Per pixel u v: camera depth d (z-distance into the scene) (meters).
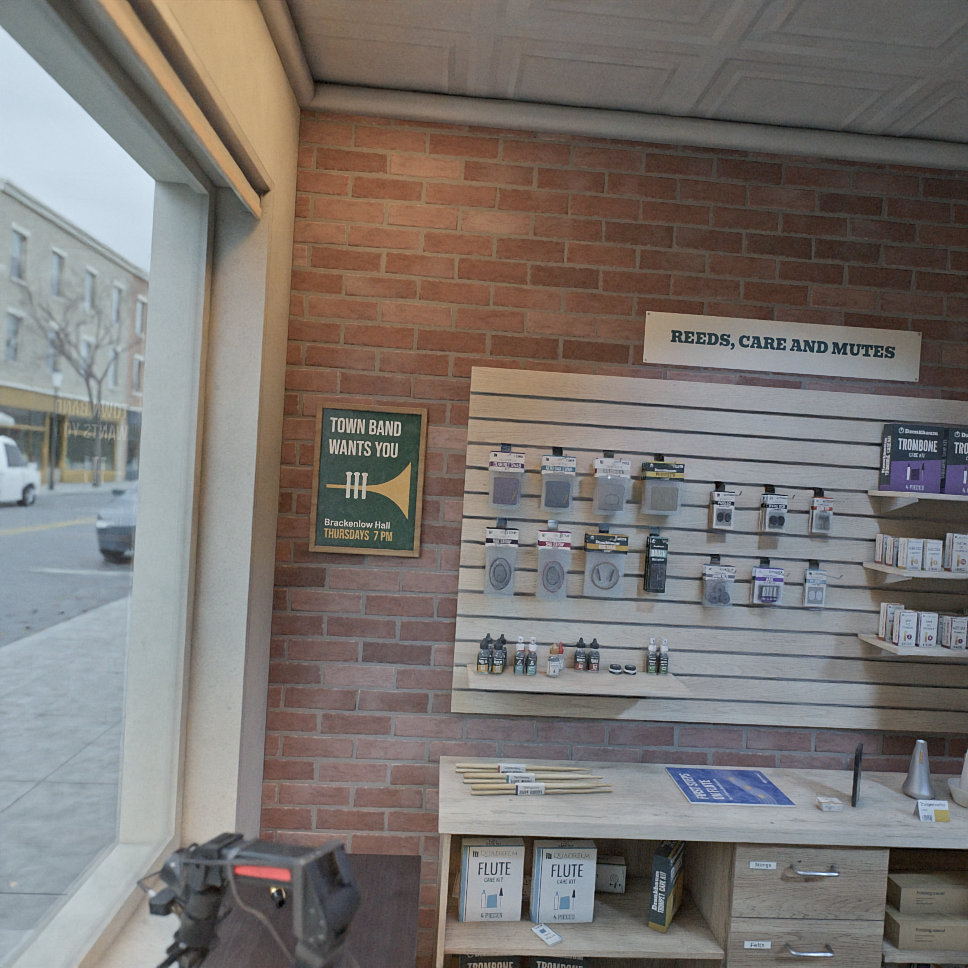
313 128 2.123
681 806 1.928
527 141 2.165
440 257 2.154
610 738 2.214
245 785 1.952
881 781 2.180
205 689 1.860
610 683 2.040
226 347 1.846
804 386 2.233
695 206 2.199
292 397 2.135
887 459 2.172
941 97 1.975
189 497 1.799
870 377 2.240
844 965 1.886
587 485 2.173
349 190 2.136
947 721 2.258
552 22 1.751
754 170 2.206
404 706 2.175
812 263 2.226
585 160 2.175
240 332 1.847
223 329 1.844
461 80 2.038
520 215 2.167
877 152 2.185
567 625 2.178
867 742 2.266
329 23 1.811
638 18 1.713
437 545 2.173
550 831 1.801
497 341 2.169
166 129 1.504
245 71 1.573
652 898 1.950
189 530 1.800
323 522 2.141
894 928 1.946
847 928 1.885
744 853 1.864
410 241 2.149
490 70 1.968
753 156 2.206
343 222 2.137
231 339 1.846
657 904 1.943
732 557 2.221
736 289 2.210
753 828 1.833
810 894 1.877
